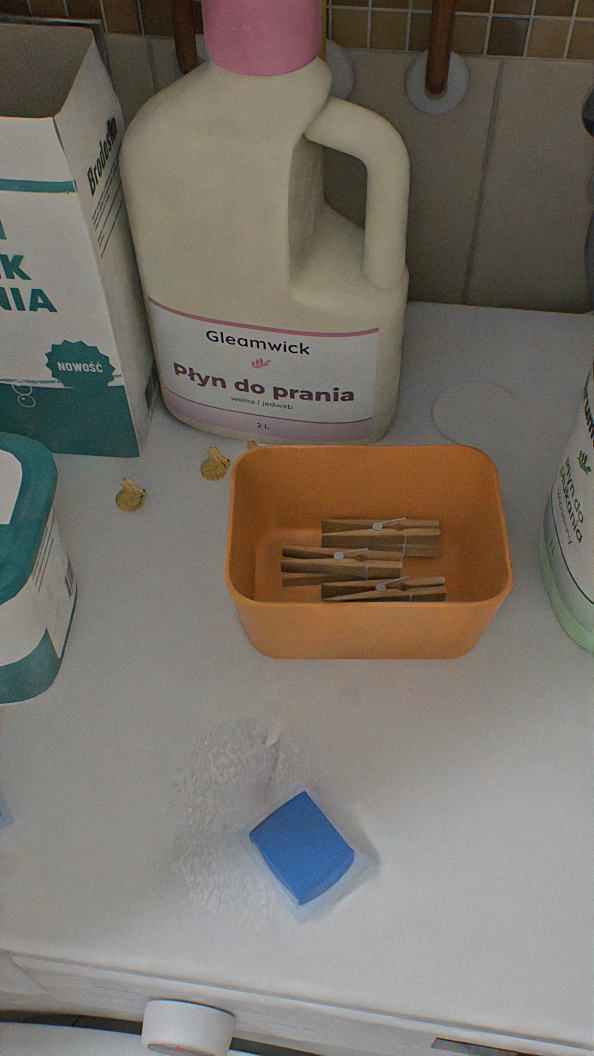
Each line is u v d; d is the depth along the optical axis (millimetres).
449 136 696
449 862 466
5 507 456
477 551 542
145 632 547
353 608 471
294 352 557
